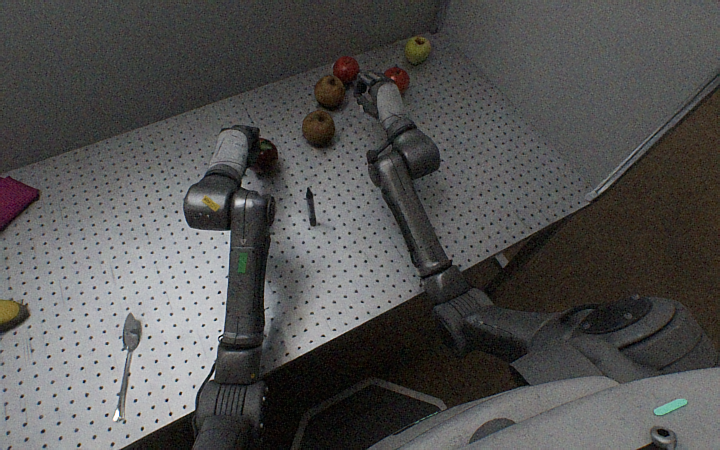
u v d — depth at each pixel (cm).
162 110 101.0
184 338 76.5
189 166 96.3
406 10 112.6
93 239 86.3
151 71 91.4
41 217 88.6
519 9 94.1
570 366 32.0
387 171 77.3
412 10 113.7
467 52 116.9
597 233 171.4
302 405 136.1
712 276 162.8
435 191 94.3
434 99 109.1
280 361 74.9
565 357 32.9
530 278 160.6
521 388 30.1
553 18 87.0
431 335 148.7
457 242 87.9
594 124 88.5
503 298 156.3
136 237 86.8
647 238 170.8
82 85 86.5
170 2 81.5
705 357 31.8
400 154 78.7
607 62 80.1
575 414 13.3
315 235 88.0
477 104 108.6
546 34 90.3
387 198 78.9
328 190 93.8
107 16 78.2
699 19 64.1
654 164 190.7
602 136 87.9
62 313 78.3
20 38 74.5
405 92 110.1
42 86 82.8
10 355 74.3
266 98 107.9
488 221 90.7
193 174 95.2
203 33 90.0
